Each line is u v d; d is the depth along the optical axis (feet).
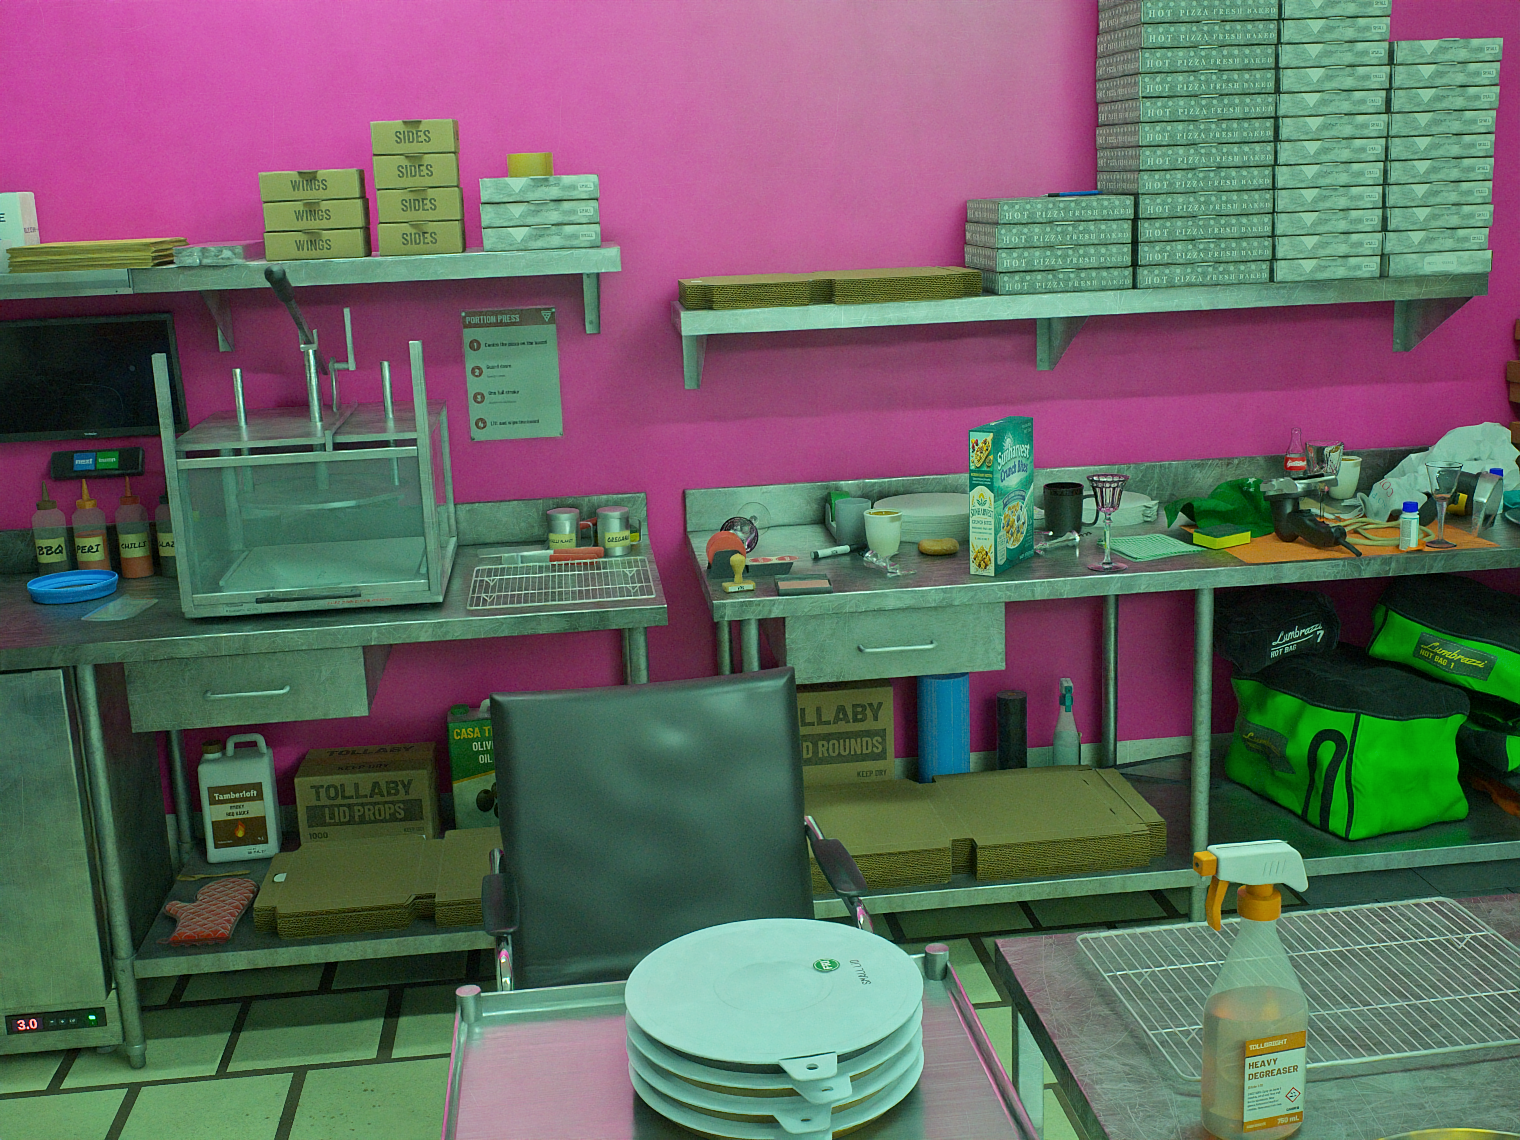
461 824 12.723
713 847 8.902
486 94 12.190
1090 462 13.324
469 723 12.565
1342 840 12.108
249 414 11.931
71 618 11.074
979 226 12.277
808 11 12.323
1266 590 13.169
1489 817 12.416
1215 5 11.596
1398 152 11.991
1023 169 12.757
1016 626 13.554
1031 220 11.816
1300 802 12.510
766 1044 4.646
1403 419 13.548
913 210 12.728
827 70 12.430
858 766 12.968
